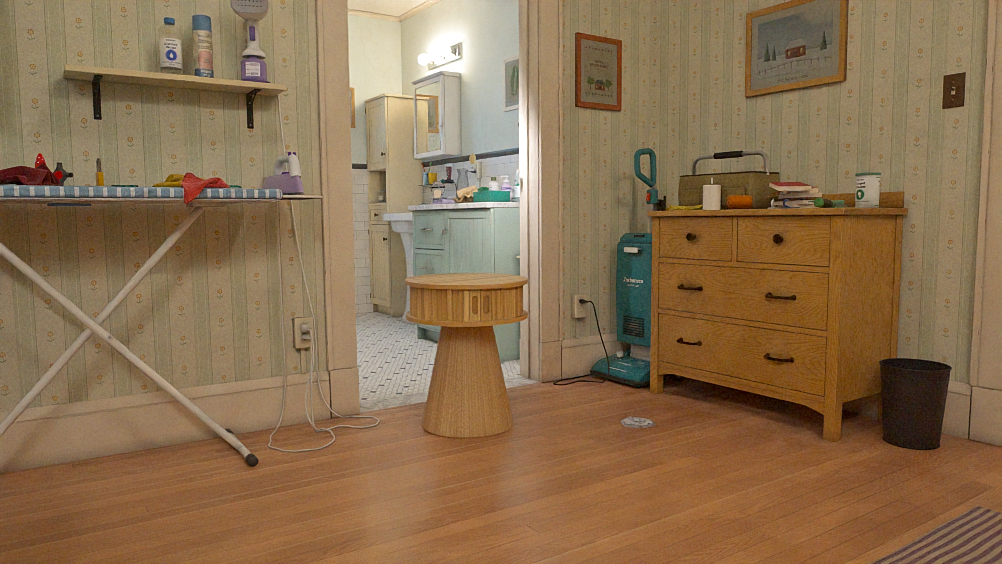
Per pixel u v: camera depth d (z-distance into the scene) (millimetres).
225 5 2441
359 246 5813
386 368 3670
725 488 2005
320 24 2606
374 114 5611
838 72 2733
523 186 3319
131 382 2365
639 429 2575
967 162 2387
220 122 2462
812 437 2460
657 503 1905
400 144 5519
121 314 2333
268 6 2368
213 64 2434
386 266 5578
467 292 2394
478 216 3810
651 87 3578
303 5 2591
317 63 2625
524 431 2563
